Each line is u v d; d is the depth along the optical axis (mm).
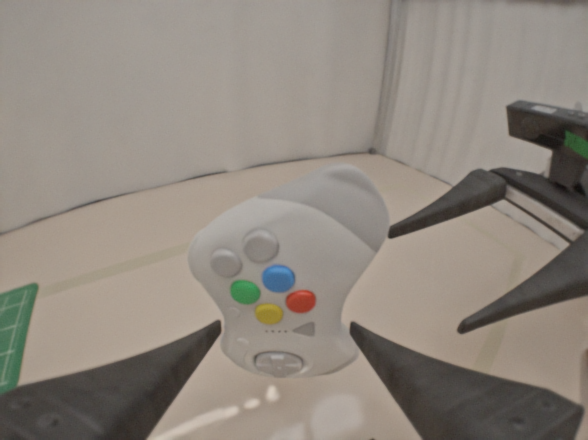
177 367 72
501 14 384
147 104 473
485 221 565
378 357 89
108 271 312
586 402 111
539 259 410
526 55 388
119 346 213
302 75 689
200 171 666
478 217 583
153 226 433
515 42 400
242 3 454
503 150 585
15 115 261
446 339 255
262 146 753
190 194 563
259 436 160
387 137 1005
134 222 438
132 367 59
